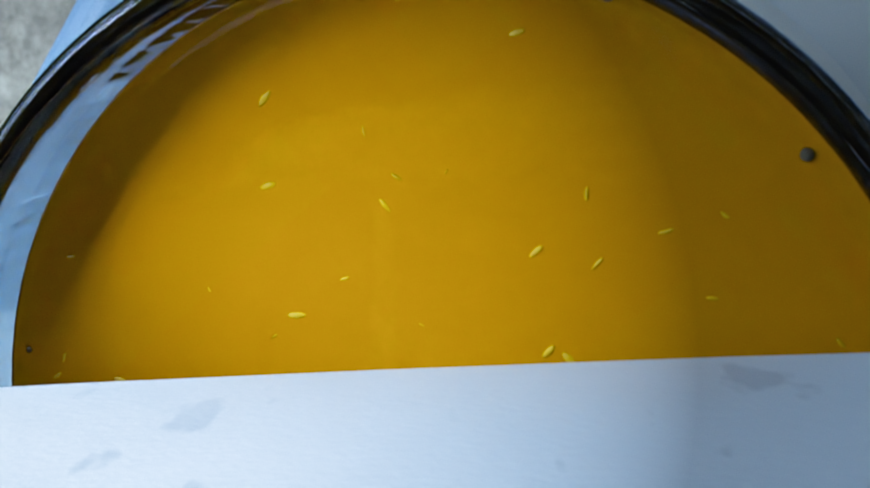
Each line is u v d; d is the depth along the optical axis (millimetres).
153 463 71
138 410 81
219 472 69
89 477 70
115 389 88
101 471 71
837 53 225
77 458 73
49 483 70
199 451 72
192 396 84
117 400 85
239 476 68
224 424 77
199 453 72
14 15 1076
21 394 89
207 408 80
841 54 225
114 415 81
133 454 73
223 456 71
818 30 226
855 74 225
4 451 76
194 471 69
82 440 76
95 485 69
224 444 73
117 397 86
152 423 78
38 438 78
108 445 75
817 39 226
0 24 1081
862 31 224
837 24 225
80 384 91
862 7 223
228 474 68
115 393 87
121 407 83
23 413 84
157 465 71
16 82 1086
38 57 1077
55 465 72
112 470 71
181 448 73
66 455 74
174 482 68
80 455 74
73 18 265
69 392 88
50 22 1068
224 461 70
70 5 1061
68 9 1062
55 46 267
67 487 69
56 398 87
